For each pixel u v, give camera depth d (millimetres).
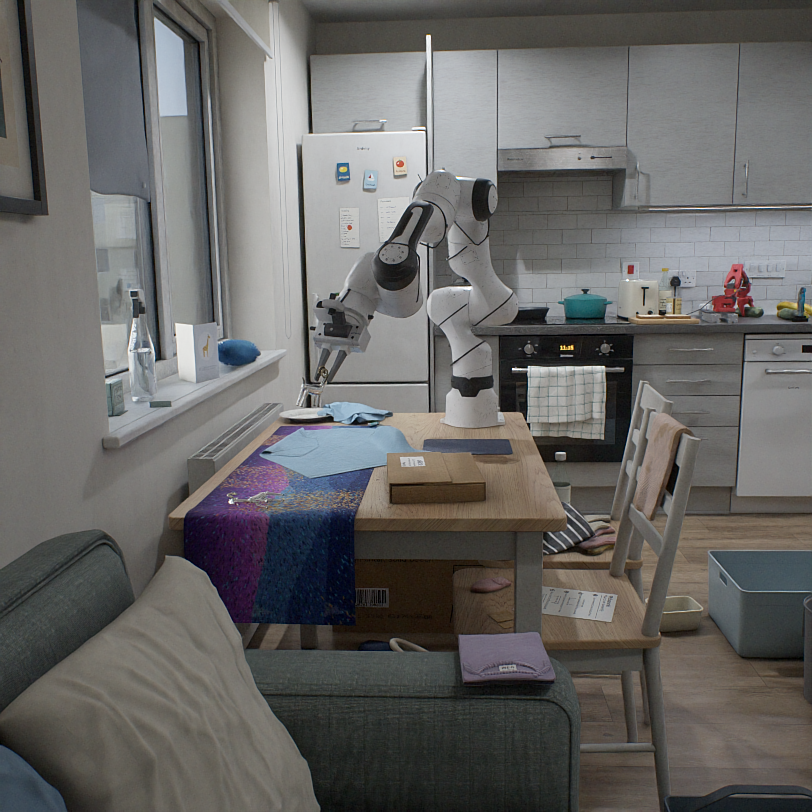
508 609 1766
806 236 4111
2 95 1230
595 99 3752
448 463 1718
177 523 1503
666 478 1658
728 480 3773
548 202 4156
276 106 3184
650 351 3691
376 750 1152
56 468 1418
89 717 743
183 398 2046
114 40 2074
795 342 3629
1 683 771
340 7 3830
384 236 3601
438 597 2644
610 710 2192
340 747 1157
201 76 2892
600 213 4150
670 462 1649
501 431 2212
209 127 2922
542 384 3622
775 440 3714
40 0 1367
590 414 3660
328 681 1178
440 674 1184
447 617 2655
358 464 1861
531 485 1676
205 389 2189
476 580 1930
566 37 4022
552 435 3710
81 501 1513
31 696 741
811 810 1594
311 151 3558
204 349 2331
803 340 3626
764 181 3771
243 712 951
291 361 3452
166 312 2440
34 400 1345
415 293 1768
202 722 850
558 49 3724
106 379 2033
